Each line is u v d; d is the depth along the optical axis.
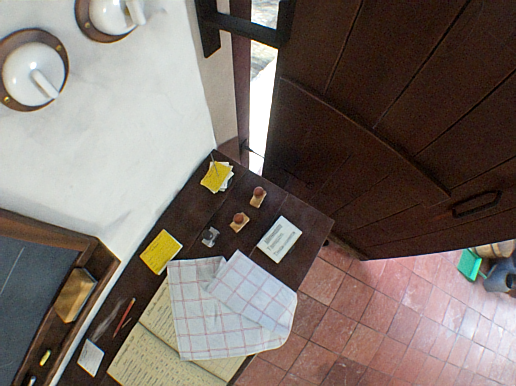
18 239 0.194
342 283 1.276
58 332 0.288
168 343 0.475
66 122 0.220
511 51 0.162
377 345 1.119
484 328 1.096
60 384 0.378
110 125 0.296
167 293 0.522
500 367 0.930
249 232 0.608
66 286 0.299
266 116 1.702
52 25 0.135
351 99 0.470
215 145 0.701
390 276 1.292
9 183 0.172
